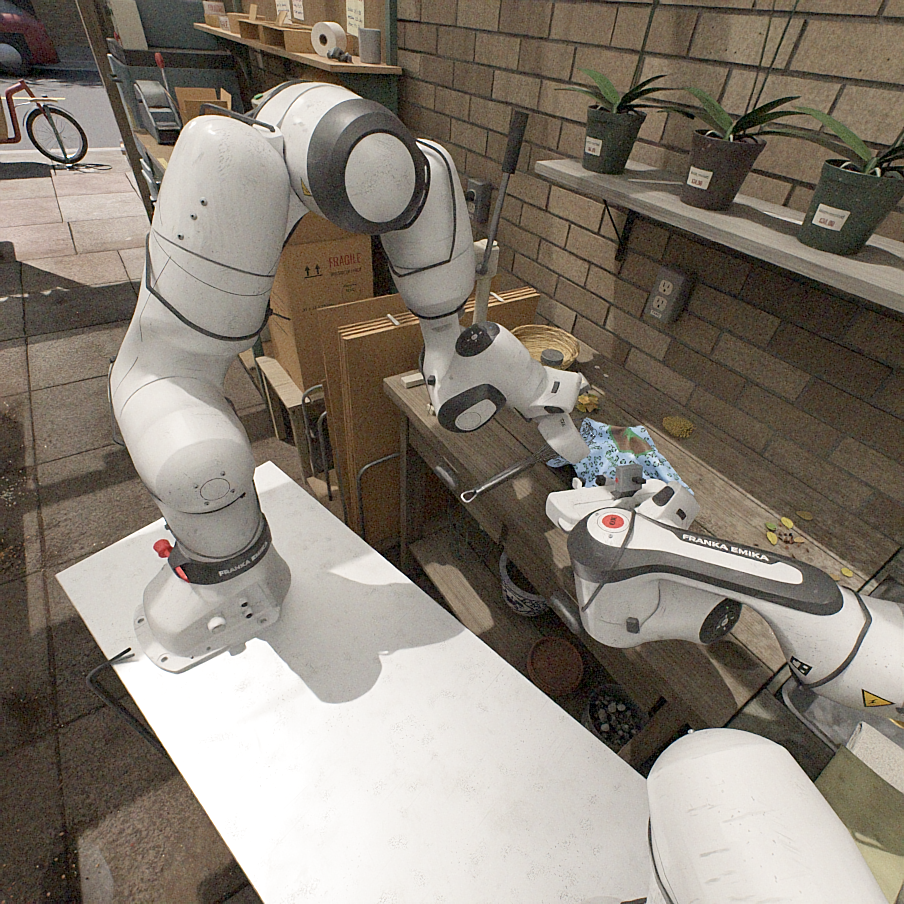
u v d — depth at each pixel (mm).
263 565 690
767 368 1062
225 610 673
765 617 471
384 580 795
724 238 789
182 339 454
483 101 1496
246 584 672
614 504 705
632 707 1227
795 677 502
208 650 685
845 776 619
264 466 964
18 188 4561
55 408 2307
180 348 475
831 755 641
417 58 1689
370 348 1209
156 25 2761
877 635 441
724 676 710
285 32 1746
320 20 2045
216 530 593
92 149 5800
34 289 3148
